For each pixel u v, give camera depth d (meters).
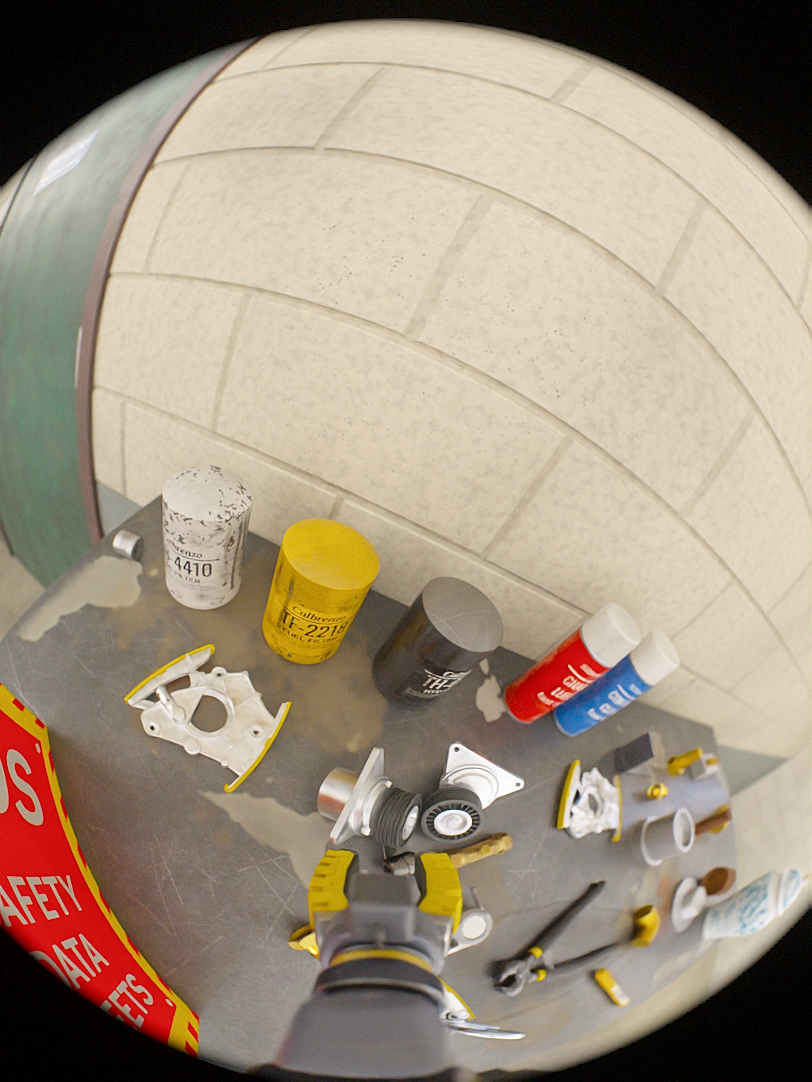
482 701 0.419
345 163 0.173
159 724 0.233
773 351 0.168
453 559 0.445
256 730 0.275
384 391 0.334
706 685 0.513
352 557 0.293
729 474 0.284
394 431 0.359
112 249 0.212
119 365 0.341
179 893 0.130
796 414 0.193
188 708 0.256
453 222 0.212
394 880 0.085
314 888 0.109
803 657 0.410
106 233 0.187
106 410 0.389
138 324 0.302
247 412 0.370
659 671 0.320
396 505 0.413
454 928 0.088
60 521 0.587
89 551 0.313
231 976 0.081
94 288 0.246
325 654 0.360
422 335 0.293
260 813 0.222
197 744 0.233
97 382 0.360
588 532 0.383
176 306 0.289
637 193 0.128
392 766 0.309
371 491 0.408
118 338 0.314
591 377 0.280
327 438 0.376
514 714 0.411
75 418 0.403
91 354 0.320
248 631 0.357
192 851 0.167
